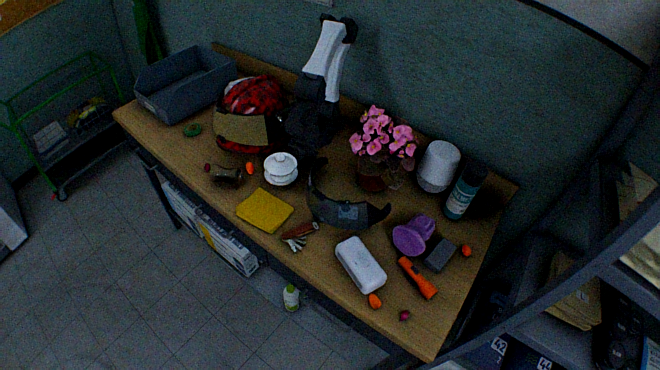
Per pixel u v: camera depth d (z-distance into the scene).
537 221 0.890
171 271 1.623
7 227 1.368
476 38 0.714
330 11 0.927
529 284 0.767
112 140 2.076
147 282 1.558
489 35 0.687
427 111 0.954
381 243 0.828
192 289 1.571
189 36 1.492
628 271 0.406
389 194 0.945
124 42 2.106
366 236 0.839
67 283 1.457
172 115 1.061
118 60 2.189
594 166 0.627
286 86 1.253
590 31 0.514
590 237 0.490
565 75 0.619
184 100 1.072
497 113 0.807
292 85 1.227
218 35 1.342
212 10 1.254
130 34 1.946
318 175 0.972
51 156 1.647
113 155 2.181
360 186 0.956
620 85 0.532
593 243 0.466
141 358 1.282
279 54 1.190
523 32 0.626
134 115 1.118
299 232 0.811
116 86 1.793
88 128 1.831
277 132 0.944
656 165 0.552
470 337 0.859
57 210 1.779
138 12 1.405
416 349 0.645
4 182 1.605
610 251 0.401
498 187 0.925
